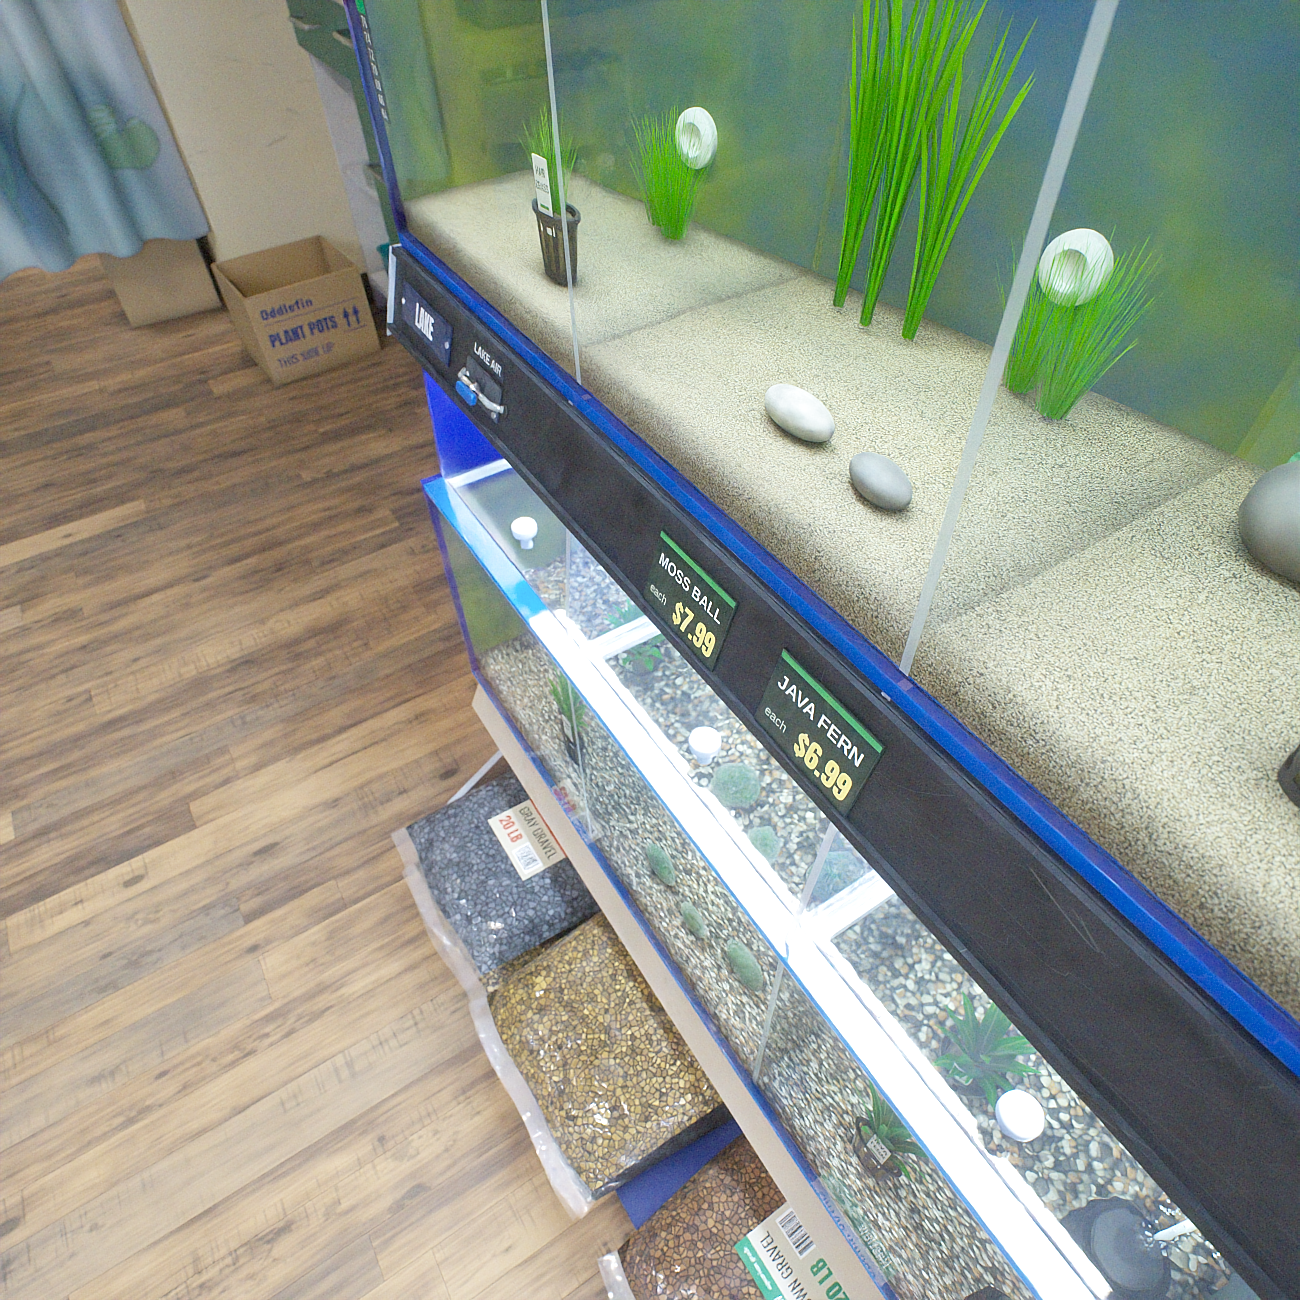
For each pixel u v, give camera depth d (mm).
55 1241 1057
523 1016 1004
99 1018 1239
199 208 2364
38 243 2199
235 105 2228
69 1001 1256
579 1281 1017
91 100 2144
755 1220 906
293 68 2245
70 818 1468
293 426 2270
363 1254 1040
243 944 1309
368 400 2348
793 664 460
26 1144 1130
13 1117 1153
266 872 1390
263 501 2054
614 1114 927
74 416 2330
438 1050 1197
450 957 1287
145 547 1949
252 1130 1135
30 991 1268
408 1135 1126
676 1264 882
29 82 2034
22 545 1965
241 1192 1087
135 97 2130
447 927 1234
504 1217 1062
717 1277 872
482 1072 1177
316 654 1712
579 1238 1046
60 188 2215
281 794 1490
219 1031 1222
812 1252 887
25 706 1639
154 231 2386
